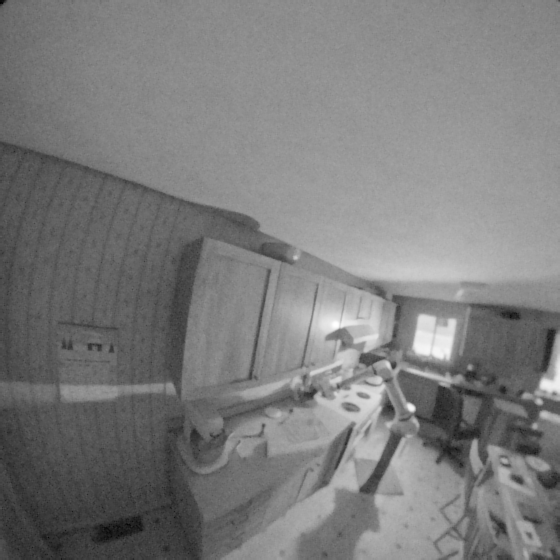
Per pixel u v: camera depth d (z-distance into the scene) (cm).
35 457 31.5
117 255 69.2
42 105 18.4
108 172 58.8
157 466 78.4
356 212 74.1
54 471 36.0
